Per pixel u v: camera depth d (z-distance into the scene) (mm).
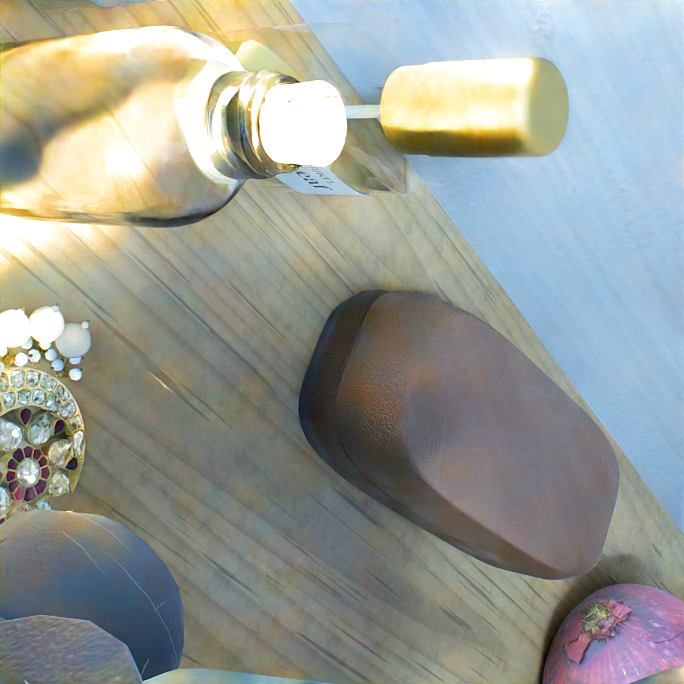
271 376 351
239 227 339
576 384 539
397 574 402
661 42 331
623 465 538
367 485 362
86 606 81
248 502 344
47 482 283
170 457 319
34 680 53
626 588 473
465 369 360
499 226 449
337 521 376
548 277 467
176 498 321
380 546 394
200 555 328
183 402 323
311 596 367
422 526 392
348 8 375
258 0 343
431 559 418
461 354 358
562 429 409
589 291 463
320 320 368
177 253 321
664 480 593
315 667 369
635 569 552
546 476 401
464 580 435
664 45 331
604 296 462
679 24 322
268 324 349
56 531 86
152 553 90
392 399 337
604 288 457
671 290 439
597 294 463
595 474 430
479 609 444
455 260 426
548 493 402
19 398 277
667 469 580
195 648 327
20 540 85
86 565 84
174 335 320
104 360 301
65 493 288
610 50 342
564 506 412
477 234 461
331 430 344
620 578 540
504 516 380
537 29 348
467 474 362
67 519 88
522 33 352
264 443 349
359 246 383
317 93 210
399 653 404
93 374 298
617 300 461
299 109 207
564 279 463
